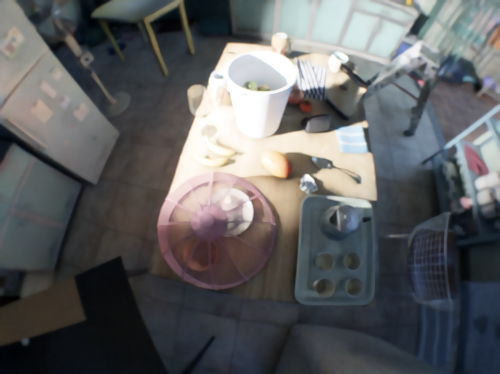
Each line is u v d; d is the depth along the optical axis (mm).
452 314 1046
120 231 1354
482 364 793
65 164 1097
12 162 780
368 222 653
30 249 921
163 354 1012
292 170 746
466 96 2146
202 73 2053
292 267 606
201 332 1093
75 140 1156
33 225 957
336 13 1805
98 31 2404
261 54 639
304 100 839
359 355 635
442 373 440
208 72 2058
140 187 1504
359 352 669
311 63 1017
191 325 1110
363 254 614
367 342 821
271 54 631
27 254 894
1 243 707
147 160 1604
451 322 1011
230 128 823
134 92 1957
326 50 2294
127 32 2606
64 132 1048
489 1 851
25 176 882
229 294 571
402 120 1833
